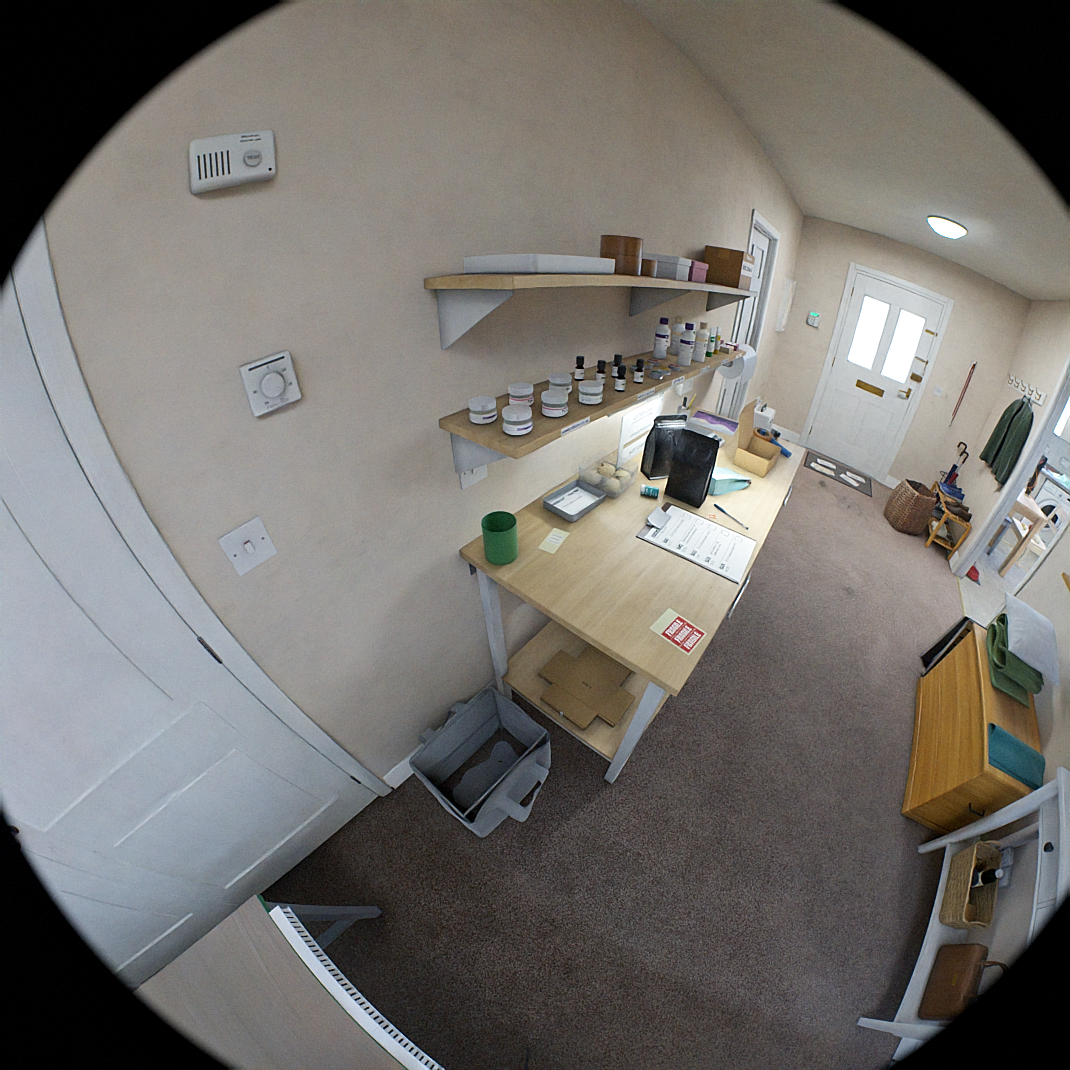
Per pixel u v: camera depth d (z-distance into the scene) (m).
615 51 0.489
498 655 1.337
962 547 2.274
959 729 1.035
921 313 2.270
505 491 1.097
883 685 1.615
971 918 0.498
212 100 0.158
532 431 0.744
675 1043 0.579
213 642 0.543
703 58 0.603
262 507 0.558
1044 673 0.805
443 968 0.790
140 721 0.444
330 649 0.813
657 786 1.339
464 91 0.393
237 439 0.474
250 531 0.547
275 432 0.523
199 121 0.168
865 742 1.390
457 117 0.425
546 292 0.843
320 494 0.646
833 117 0.717
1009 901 0.436
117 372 0.276
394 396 0.681
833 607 2.051
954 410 2.458
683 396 1.860
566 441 1.224
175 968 0.248
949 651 1.471
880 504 3.031
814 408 3.526
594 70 0.505
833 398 3.341
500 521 1.016
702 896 0.997
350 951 0.776
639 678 1.451
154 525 0.399
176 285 0.289
